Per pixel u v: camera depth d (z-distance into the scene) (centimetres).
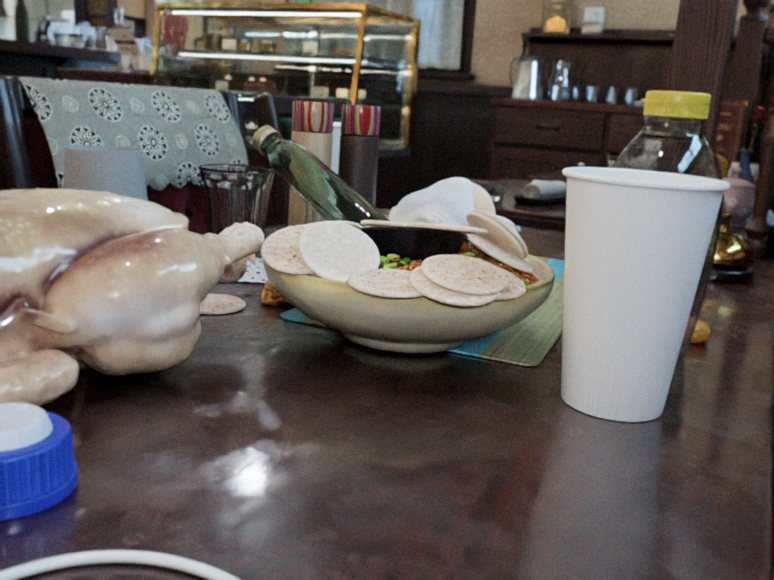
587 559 29.4
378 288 43.8
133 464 34.4
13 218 40.0
